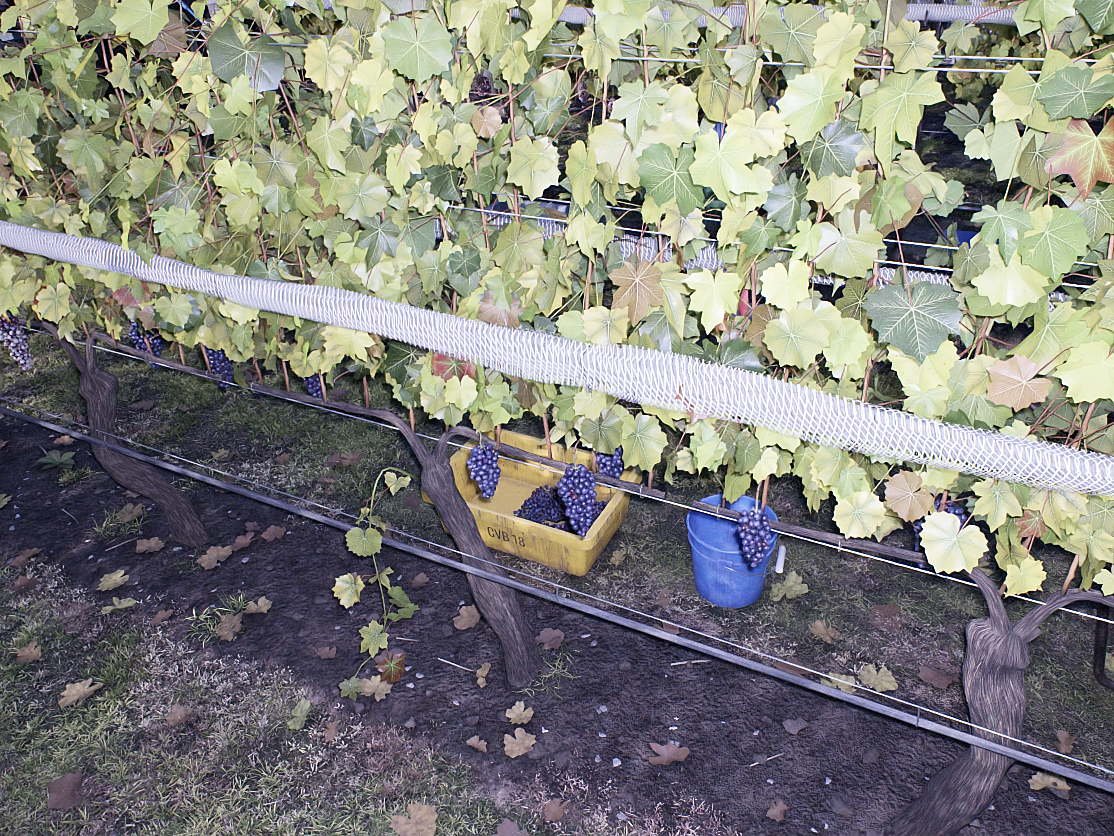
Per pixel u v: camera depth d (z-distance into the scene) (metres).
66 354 4.013
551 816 1.930
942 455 1.083
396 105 1.470
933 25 3.465
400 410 3.439
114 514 2.924
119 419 3.510
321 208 1.555
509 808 1.972
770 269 1.153
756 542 1.553
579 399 1.462
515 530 2.597
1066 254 1.035
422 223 1.642
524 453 1.849
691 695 2.185
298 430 3.314
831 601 2.450
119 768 2.125
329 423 3.380
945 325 1.057
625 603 2.481
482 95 4.671
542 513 2.806
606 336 1.302
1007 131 1.175
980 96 6.775
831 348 1.242
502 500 2.912
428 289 1.410
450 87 1.276
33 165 1.859
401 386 1.793
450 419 1.809
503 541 2.663
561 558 2.573
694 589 2.518
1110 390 1.077
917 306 1.077
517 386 1.507
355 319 1.481
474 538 2.070
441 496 2.001
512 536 2.623
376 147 1.538
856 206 1.160
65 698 2.306
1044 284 1.083
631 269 1.246
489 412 1.755
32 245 1.843
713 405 1.216
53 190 2.483
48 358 3.943
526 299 1.455
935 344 1.052
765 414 1.176
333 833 1.952
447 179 1.376
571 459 2.842
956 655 2.264
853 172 1.179
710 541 2.566
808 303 1.200
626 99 1.031
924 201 1.388
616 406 1.559
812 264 1.326
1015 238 1.027
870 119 1.124
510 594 2.127
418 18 1.516
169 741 2.183
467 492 2.892
